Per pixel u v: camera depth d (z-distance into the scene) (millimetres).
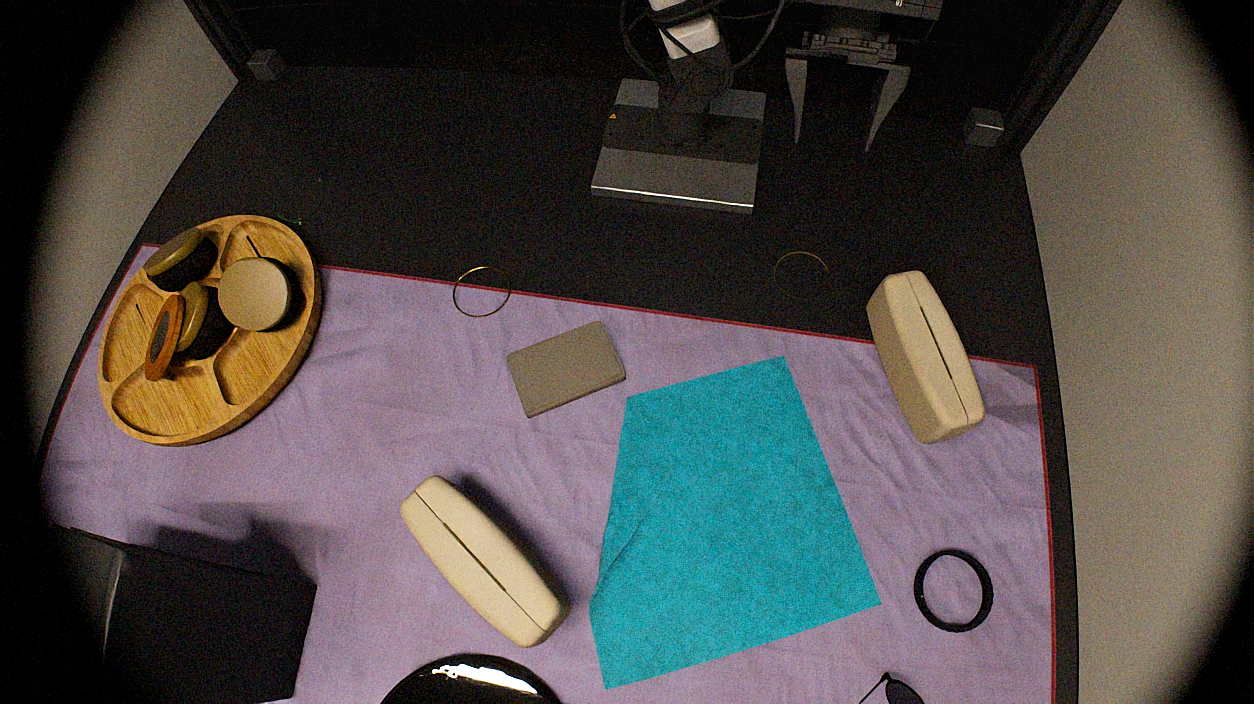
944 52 1906
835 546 504
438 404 572
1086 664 441
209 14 689
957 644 465
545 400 559
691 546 507
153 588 309
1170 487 389
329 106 773
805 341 595
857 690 453
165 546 509
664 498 525
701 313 613
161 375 528
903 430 551
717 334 600
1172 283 417
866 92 1769
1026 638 464
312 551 510
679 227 663
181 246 573
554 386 566
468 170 709
